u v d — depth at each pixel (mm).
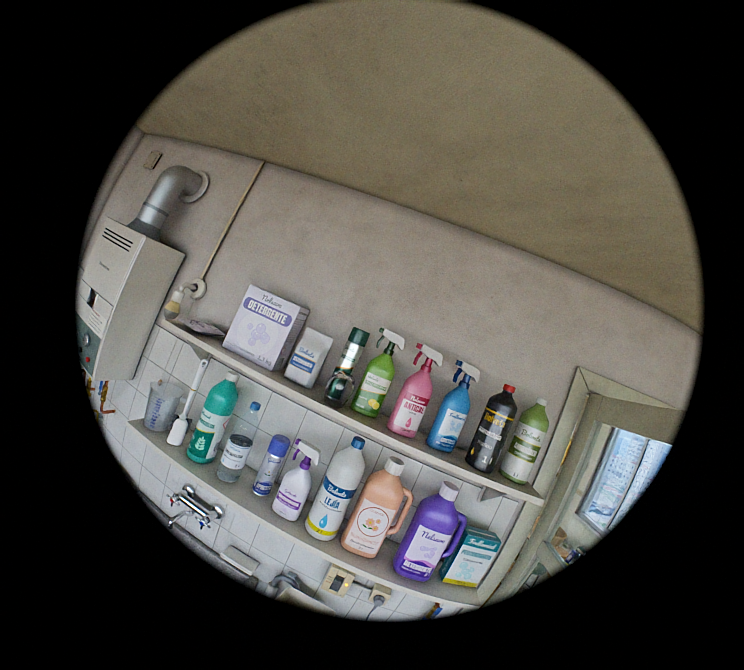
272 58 573
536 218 790
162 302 1072
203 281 1073
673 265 660
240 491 798
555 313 957
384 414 949
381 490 766
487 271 1002
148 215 982
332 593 801
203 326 895
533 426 768
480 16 339
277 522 741
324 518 748
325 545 730
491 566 825
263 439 960
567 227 761
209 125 1000
